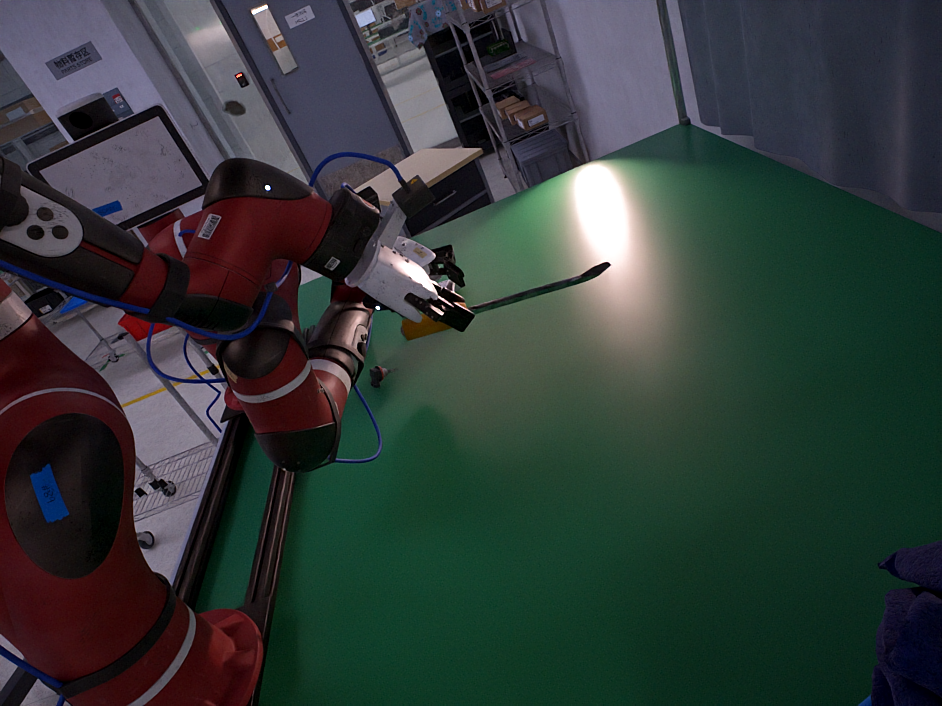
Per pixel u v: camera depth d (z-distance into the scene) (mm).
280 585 879
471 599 742
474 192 2773
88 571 568
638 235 1316
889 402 745
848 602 584
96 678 603
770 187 1271
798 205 1176
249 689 703
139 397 3996
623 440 857
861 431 727
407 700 669
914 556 449
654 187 1478
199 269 636
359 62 5592
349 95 5724
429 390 1138
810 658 558
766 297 991
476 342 1212
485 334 1223
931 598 397
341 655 747
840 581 601
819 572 616
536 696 621
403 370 1230
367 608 789
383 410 1141
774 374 851
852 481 681
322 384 885
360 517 931
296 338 785
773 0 1179
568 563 732
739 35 1376
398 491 946
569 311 1176
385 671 707
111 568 588
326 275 756
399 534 873
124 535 605
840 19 1004
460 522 848
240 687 706
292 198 688
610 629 648
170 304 608
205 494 1081
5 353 671
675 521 723
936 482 645
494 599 730
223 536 1018
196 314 633
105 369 4678
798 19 1132
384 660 719
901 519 628
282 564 912
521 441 933
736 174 1374
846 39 1012
